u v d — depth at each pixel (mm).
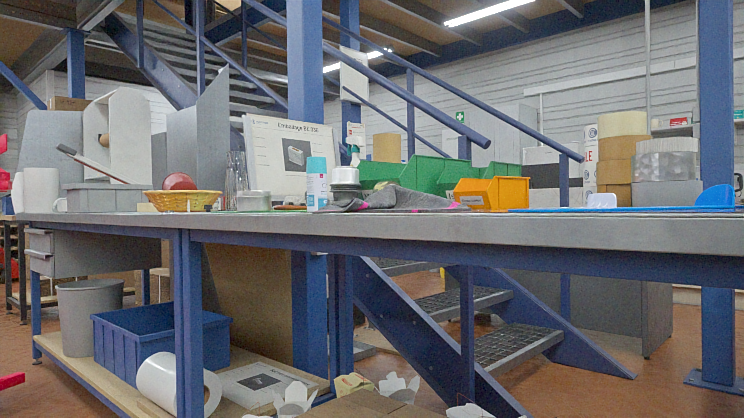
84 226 1992
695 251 466
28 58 6247
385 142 1593
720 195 708
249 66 6102
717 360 2207
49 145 2799
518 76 5494
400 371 2476
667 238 482
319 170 1024
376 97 7041
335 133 1999
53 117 2815
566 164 2563
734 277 489
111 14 4689
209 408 1585
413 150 3306
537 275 2995
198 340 1348
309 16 2107
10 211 3760
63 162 2852
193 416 1337
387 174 1490
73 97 4490
